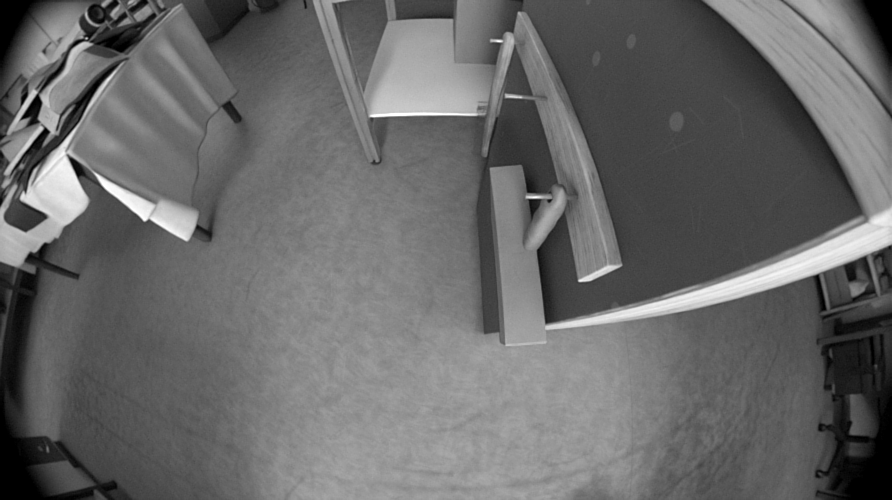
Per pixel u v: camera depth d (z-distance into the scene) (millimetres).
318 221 965
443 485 638
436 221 967
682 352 771
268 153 1101
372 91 910
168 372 710
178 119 691
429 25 1121
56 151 258
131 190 472
